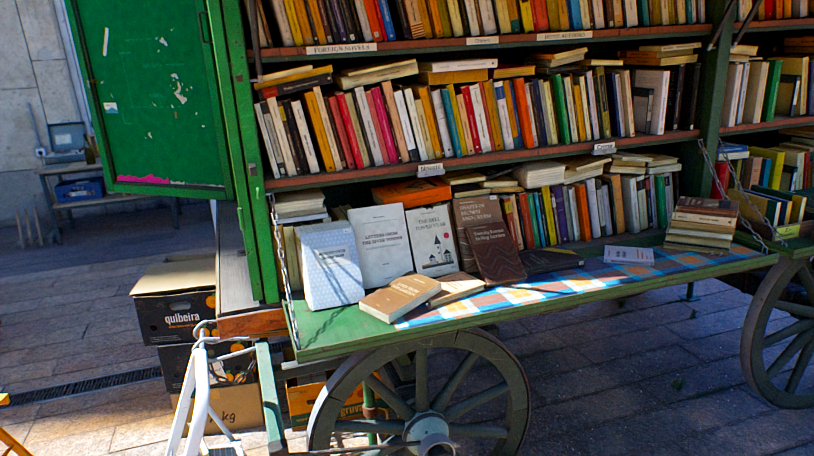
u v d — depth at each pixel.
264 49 1.422
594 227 1.945
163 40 2.510
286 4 1.420
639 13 1.762
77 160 5.638
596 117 1.813
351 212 1.635
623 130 1.861
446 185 1.740
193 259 2.954
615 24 1.724
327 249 1.554
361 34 1.511
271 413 1.892
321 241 1.554
